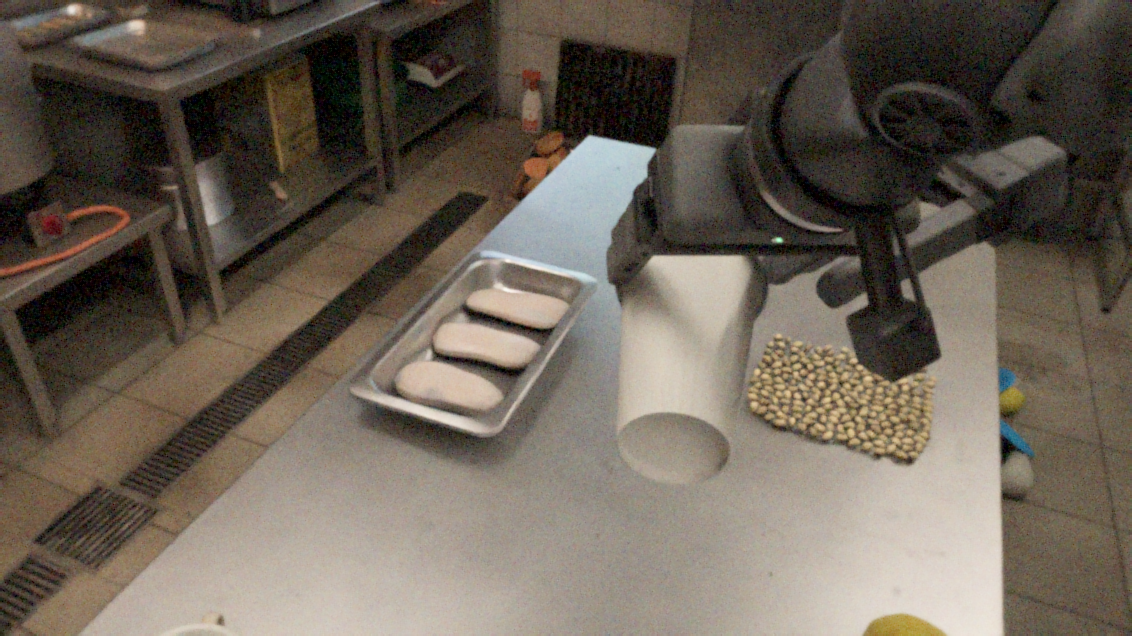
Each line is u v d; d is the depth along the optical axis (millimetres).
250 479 818
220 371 2282
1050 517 1969
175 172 2178
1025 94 216
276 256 2780
